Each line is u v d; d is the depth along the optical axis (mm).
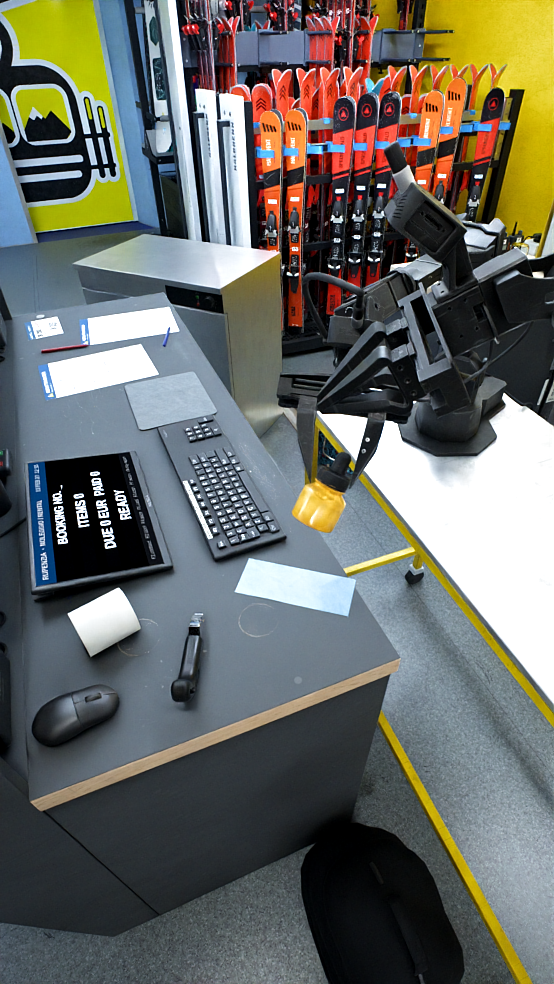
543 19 2935
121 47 4672
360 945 886
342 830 1167
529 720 1545
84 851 781
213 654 757
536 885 1240
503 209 3589
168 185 4582
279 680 725
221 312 1993
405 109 3150
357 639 773
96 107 5083
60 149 5189
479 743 1497
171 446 1118
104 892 943
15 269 4725
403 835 1325
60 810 663
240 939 1173
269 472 1069
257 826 1033
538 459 1042
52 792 618
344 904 929
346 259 3301
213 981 1119
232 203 2809
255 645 768
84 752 653
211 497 987
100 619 725
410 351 372
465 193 3876
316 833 1257
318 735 833
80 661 750
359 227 3015
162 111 4015
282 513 978
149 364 1428
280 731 764
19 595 841
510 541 875
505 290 342
